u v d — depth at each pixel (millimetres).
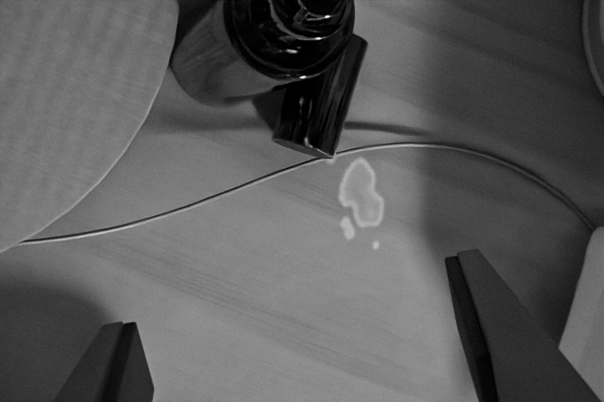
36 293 479
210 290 494
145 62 423
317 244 505
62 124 417
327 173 506
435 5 518
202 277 494
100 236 485
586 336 490
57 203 416
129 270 487
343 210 507
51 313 480
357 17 510
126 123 422
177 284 491
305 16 345
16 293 477
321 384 505
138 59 423
